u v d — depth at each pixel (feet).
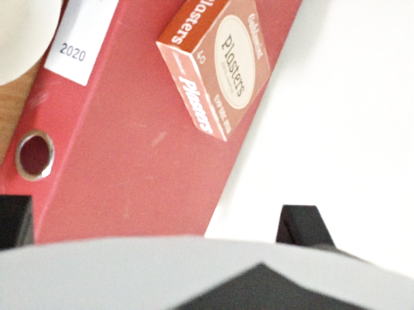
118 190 1.445
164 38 1.334
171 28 1.344
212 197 1.923
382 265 1.830
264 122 2.052
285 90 2.022
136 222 1.577
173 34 1.334
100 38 1.226
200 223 1.922
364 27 1.903
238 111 1.604
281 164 2.012
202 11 1.348
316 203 1.944
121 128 1.356
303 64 1.996
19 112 1.313
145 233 1.641
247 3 1.417
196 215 1.873
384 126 1.853
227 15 1.360
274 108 2.037
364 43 1.900
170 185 1.655
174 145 1.588
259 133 2.058
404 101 1.829
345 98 1.919
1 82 1.158
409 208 1.802
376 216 1.848
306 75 1.988
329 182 1.927
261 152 2.050
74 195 1.306
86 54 1.239
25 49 1.205
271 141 2.035
